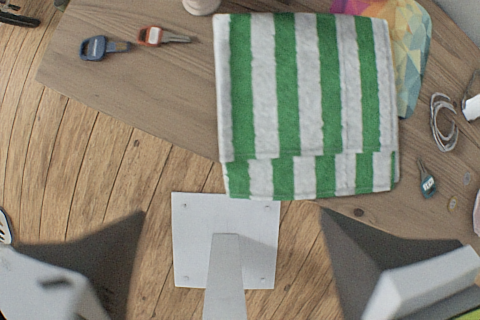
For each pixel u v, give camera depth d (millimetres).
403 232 337
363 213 331
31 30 1011
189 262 1132
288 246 1162
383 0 310
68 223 1103
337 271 100
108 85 302
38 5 999
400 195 332
